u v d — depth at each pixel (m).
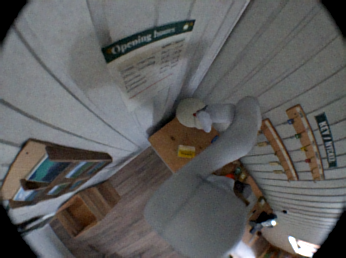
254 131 0.201
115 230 1.127
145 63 0.231
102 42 0.130
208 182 0.120
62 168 0.231
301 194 0.388
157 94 0.424
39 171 0.158
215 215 0.078
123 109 0.335
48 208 0.407
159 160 1.564
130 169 1.457
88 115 0.229
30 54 0.051
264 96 0.401
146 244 1.135
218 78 0.559
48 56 0.078
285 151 0.403
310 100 0.229
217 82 0.590
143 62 0.223
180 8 0.151
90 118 0.243
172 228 0.080
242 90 0.483
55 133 0.172
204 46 0.335
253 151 0.642
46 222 0.337
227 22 0.271
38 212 0.295
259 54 0.316
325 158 0.217
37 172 0.153
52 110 0.134
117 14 0.102
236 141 0.180
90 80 0.164
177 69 0.354
